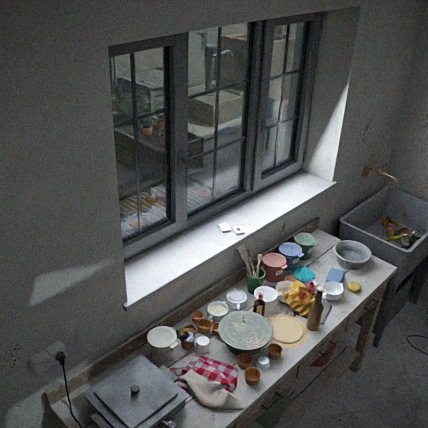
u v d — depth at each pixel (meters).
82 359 2.022
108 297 1.987
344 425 2.918
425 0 3.032
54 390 1.921
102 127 1.624
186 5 1.667
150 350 2.154
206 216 2.644
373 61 2.845
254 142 2.691
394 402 3.066
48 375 1.909
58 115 1.483
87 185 1.678
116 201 1.807
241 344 2.154
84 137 1.587
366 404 3.052
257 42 2.372
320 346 2.367
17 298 1.648
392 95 3.241
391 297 3.204
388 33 2.847
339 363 3.084
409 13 2.951
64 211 1.650
